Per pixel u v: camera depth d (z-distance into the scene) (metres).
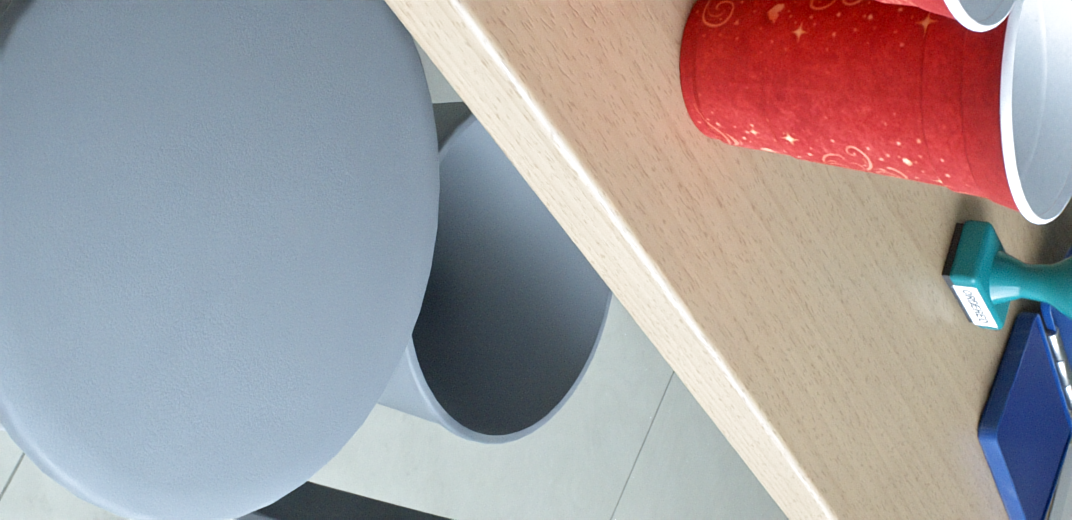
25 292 0.636
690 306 0.484
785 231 0.531
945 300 0.660
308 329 0.778
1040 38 0.451
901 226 0.612
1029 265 0.652
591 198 0.440
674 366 0.522
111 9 0.656
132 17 0.666
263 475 0.762
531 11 0.403
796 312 0.544
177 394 0.711
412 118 0.825
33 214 0.635
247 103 0.728
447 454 1.603
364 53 0.789
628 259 0.465
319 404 0.790
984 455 0.722
